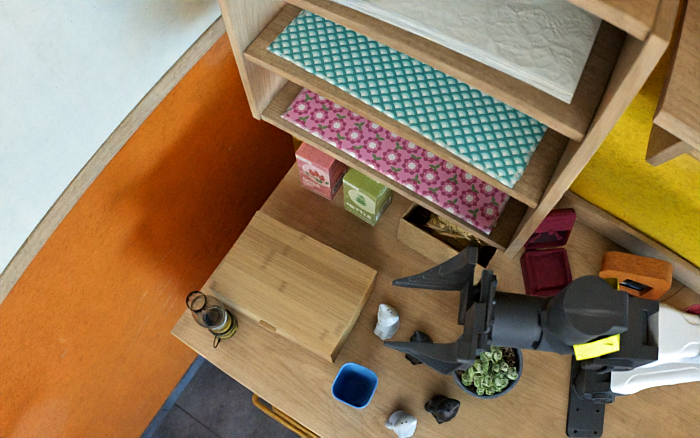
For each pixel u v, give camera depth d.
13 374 0.892
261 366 0.927
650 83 0.660
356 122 0.750
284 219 1.038
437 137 0.575
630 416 0.854
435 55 0.460
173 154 1.051
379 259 0.999
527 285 0.949
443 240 0.964
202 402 1.756
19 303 0.830
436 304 0.960
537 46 0.443
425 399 0.893
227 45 1.019
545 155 0.574
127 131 0.876
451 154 0.578
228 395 1.764
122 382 1.338
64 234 0.864
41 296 0.879
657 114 0.432
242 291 0.883
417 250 0.996
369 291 0.920
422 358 0.578
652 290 0.871
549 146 0.578
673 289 0.945
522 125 0.579
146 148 0.961
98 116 0.803
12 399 0.918
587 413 0.855
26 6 0.571
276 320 0.862
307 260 0.901
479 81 0.449
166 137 1.000
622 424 0.850
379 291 0.974
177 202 1.159
